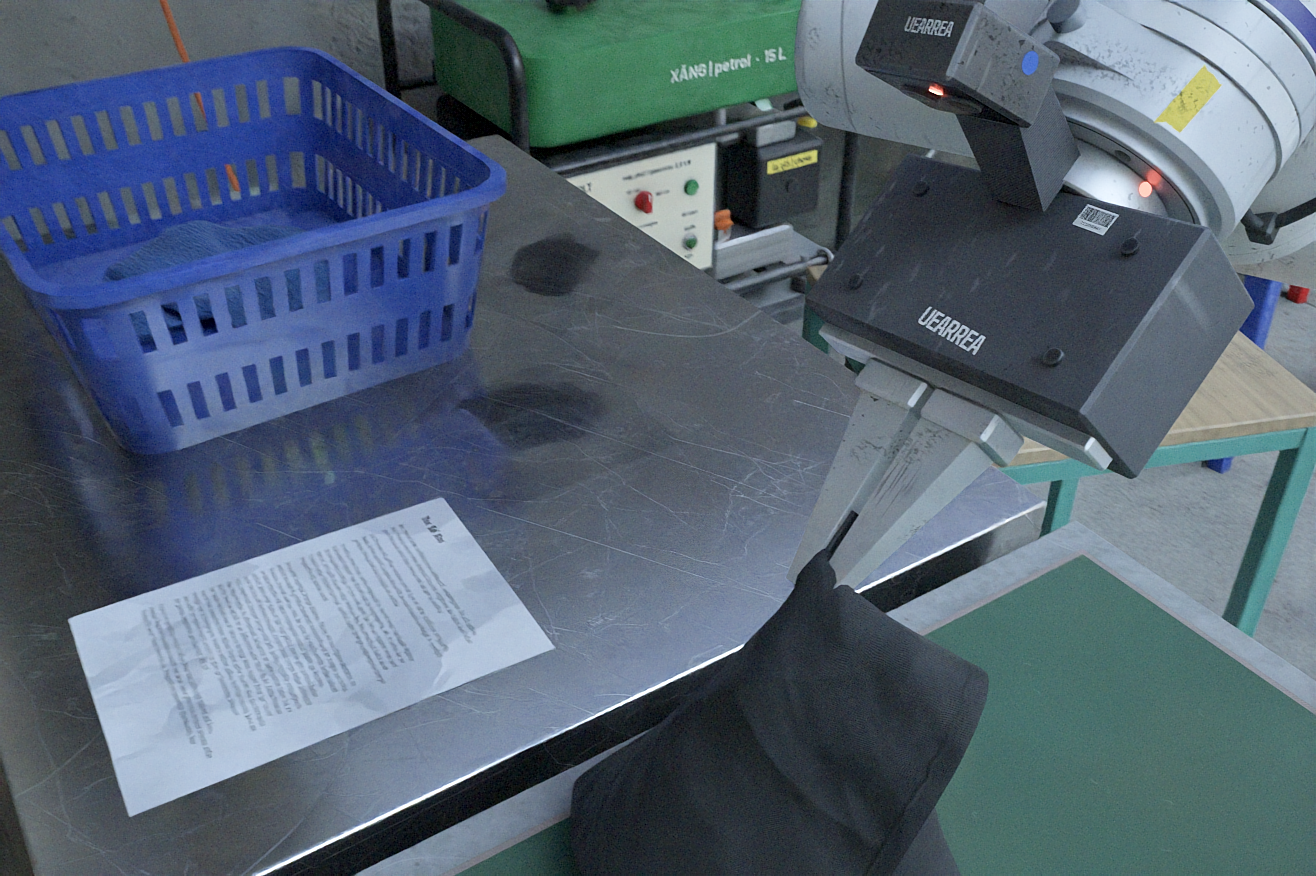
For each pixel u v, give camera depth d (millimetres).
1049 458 1122
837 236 2141
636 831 478
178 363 752
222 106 1999
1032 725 602
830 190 2840
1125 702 614
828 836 450
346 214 1043
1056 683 625
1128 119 394
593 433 809
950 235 438
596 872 492
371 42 2084
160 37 1899
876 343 455
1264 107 396
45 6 1794
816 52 591
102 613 666
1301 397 1187
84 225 998
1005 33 362
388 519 733
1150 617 665
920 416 434
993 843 546
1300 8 392
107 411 765
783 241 2102
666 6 1914
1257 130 400
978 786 571
